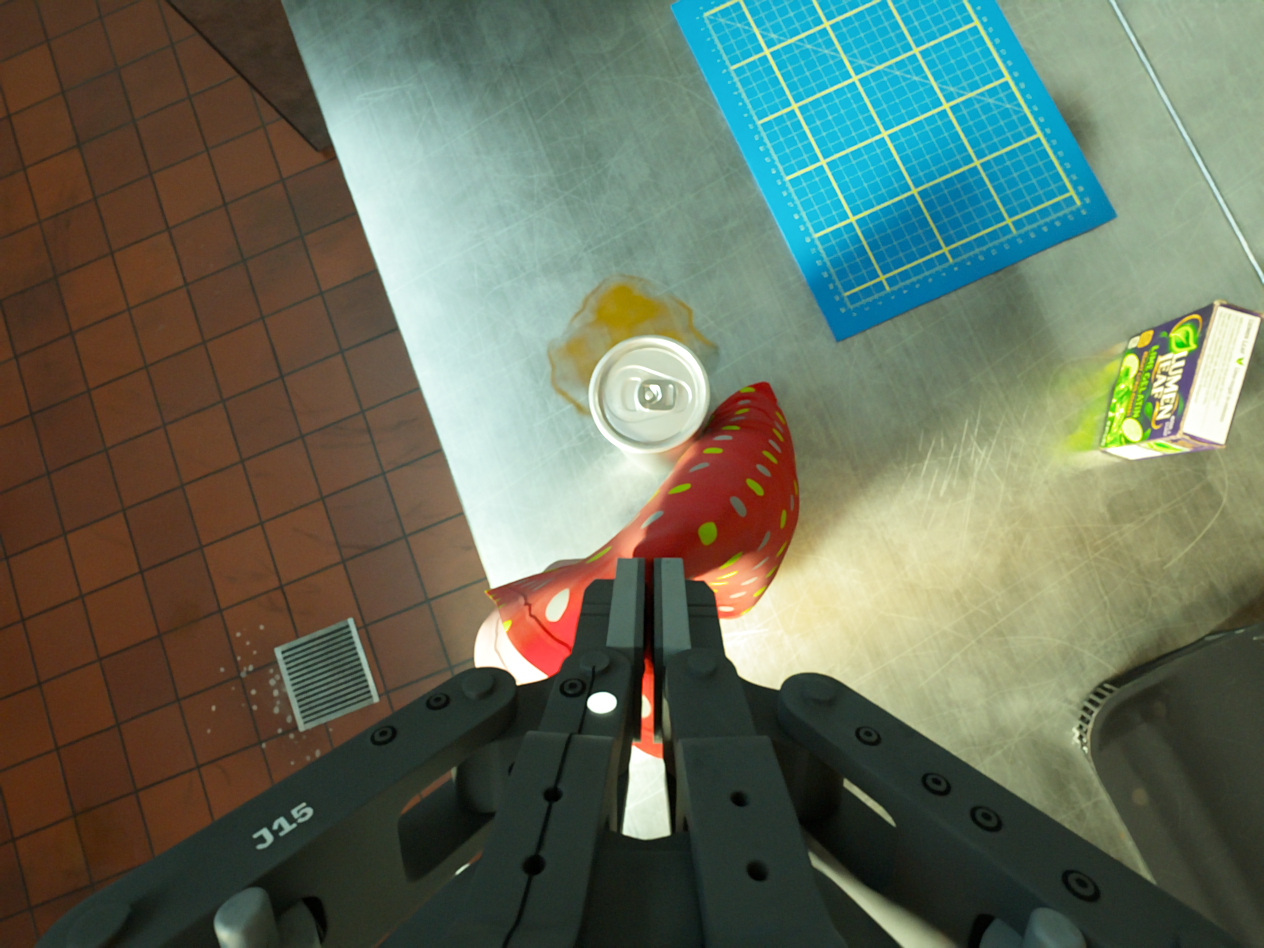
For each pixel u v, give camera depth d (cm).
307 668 142.0
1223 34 45.2
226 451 148.7
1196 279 43.7
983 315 44.6
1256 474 42.2
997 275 44.8
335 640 142.0
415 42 50.0
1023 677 42.1
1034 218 44.6
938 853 7.7
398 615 141.8
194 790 141.5
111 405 152.1
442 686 9.9
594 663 10.2
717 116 47.5
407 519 143.8
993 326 44.4
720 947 5.6
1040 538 42.8
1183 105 44.9
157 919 6.4
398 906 8.6
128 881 6.8
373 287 149.9
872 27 46.9
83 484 150.6
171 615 145.8
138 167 157.8
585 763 7.8
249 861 7.1
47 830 143.1
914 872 8.1
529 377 46.6
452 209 48.4
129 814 142.1
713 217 46.7
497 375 46.8
